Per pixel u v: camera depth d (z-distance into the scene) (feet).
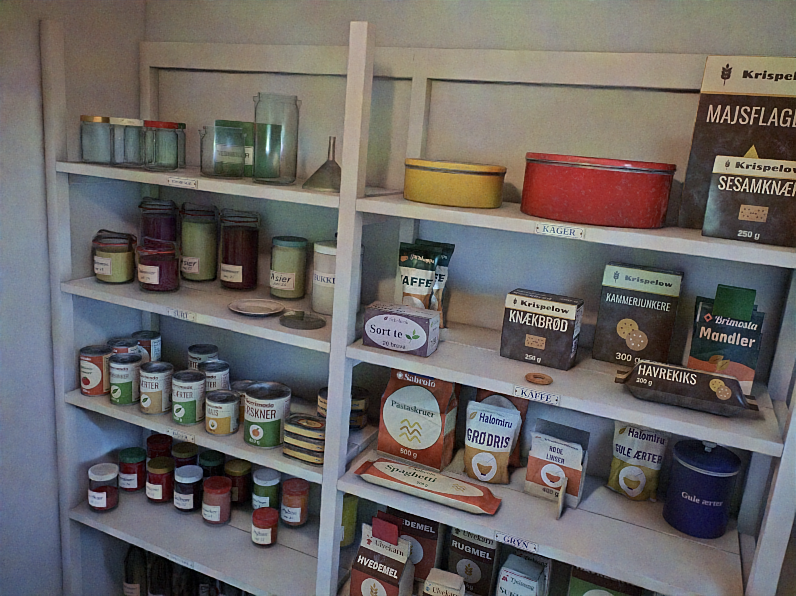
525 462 4.789
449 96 4.632
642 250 4.283
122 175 4.639
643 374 3.542
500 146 4.546
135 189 5.821
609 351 4.211
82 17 5.056
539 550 3.822
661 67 3.949
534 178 3.689
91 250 5.501
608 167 3.413
